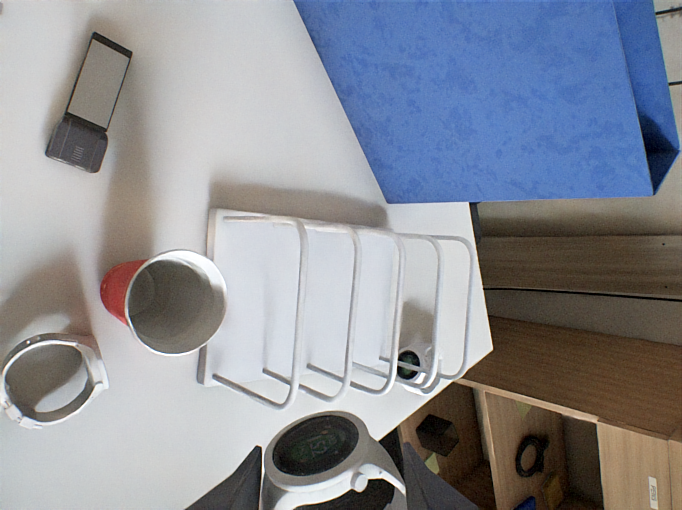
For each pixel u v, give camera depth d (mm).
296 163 602
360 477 217
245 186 561
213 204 539
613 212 1372
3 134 419
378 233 526
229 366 541
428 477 208
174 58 506
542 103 475
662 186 1276
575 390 1283
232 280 537
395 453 1831
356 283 464
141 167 491
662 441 1059
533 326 1660
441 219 775
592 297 1536
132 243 489
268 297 566
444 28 491
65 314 456
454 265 801
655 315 1421
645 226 1330
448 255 790
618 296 1415
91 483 477
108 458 485
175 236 515
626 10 454
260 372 565
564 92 456
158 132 499
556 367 1401
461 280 814
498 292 1771
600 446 1168
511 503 1540
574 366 1388
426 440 1747
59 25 441
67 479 463
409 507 225
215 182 539
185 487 536
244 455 579
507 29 454
